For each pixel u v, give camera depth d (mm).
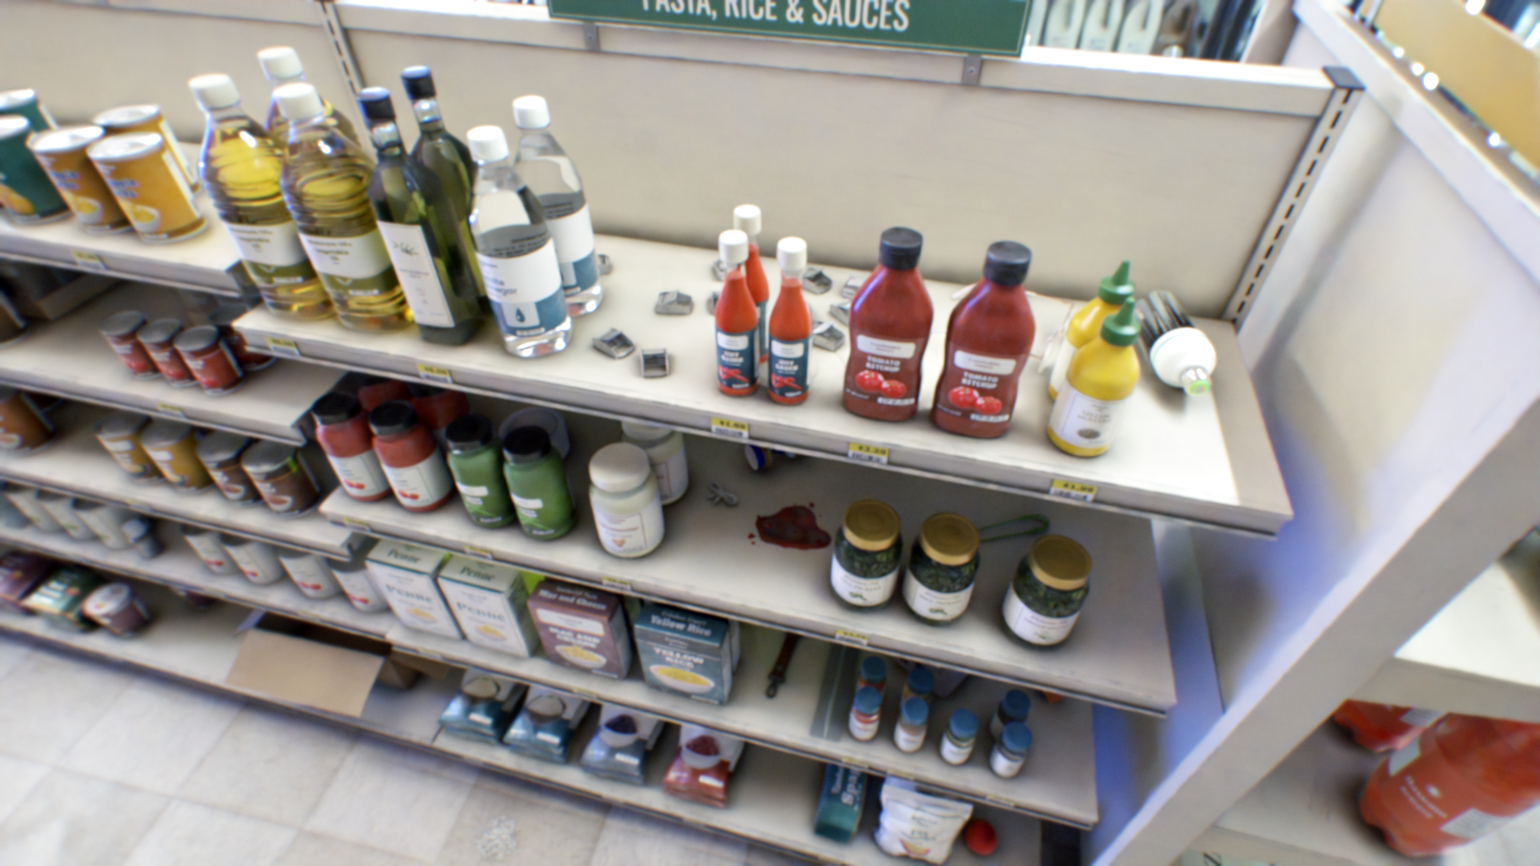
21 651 1848
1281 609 855
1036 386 854
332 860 1512
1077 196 905
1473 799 845
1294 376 924
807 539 1083
